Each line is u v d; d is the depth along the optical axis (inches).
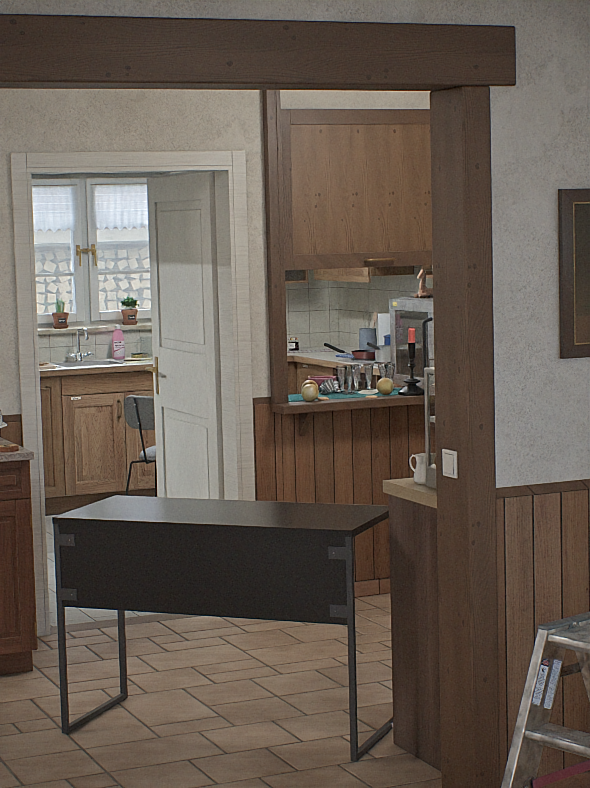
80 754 227.71
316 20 184.40
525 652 201.37
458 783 203.05
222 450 313.17
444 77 190.46
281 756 224.70
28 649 267.68
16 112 285.36
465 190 192.84
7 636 266.48
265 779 215.59
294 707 247.43
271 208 302.93
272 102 301.34
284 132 303.44
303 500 312.05
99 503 244.35
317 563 220.55
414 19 189.05
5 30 170.53
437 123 197.37
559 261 198.67
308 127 305.58
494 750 200.50
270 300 305.13
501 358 197.03
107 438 418.42
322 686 257.92
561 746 160.06
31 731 238.83
